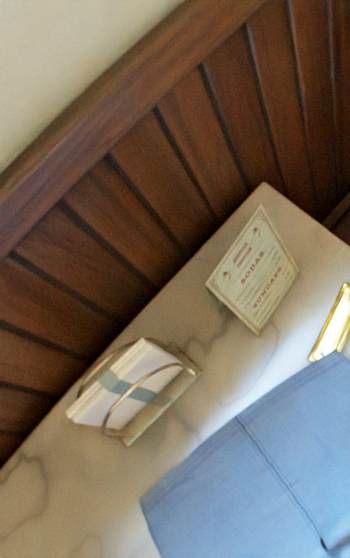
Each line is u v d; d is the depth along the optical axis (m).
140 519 0.647
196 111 0.569
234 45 0.547
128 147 0.520
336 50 0.722
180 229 0.695
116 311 0.697
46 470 0.660
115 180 0.536
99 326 0.686
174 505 0.647
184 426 0.673
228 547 0.638
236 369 0.689
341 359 0.678
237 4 0.482
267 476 0.656
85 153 0.454
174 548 0.637
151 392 0.653
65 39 0.386
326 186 1.015
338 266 0.721
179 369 0.674
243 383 0.685
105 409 0.587
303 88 0.718
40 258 0.518
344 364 0.680
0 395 0.600
